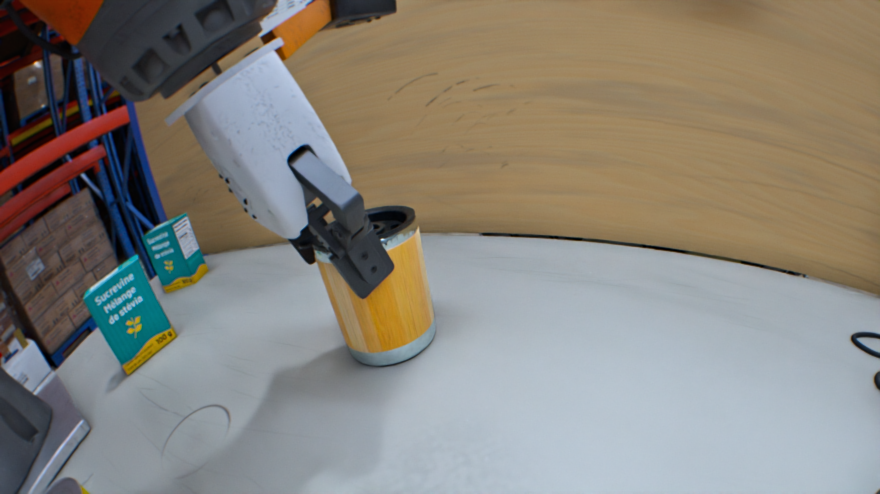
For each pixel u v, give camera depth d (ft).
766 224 1.245
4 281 3.377
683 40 0.870
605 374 0.930
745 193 1.193
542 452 0.775
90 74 2.844
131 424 0.864
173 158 1.481
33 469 0.616
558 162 1.310
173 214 1.794
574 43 0.972
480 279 1.295
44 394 0.945
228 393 0.946
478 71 1.104
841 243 1.172
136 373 1.071
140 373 1.067
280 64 0.377
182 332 1.250
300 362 1.025
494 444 0.795
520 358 0.985
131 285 0.963
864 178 0.959
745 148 1.076
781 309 1.135
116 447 0.790
